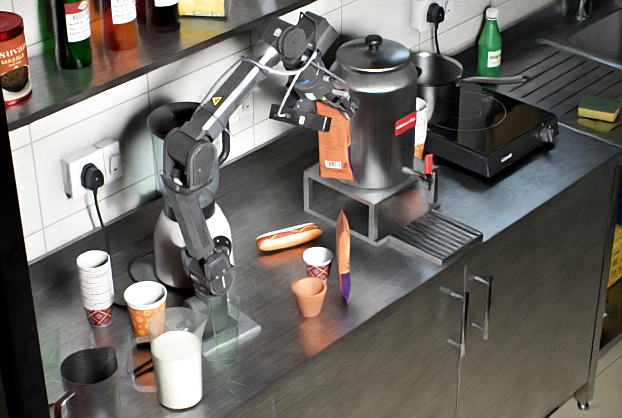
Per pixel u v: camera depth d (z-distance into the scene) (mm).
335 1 3136
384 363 2812
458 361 3052
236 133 3047
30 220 2680
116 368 2335
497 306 3094
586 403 3712
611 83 3571
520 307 3183
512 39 3762
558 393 3529
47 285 2767
